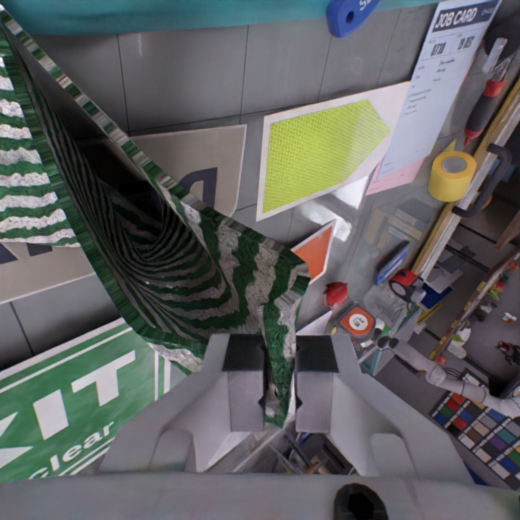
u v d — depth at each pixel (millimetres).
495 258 2809
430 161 675
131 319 102
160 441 64
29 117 130
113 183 254
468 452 3676
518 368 3015
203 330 140
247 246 98
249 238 96
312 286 635
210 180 308
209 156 294
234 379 84
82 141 245
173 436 65
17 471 360
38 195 218
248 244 97
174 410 71
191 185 298
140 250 281
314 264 558
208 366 84
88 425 396
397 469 59
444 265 2667
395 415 69
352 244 650
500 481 3542
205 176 302
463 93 605
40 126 129
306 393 85
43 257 252
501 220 2403
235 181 328
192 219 105
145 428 67
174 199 106
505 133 852
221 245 103
